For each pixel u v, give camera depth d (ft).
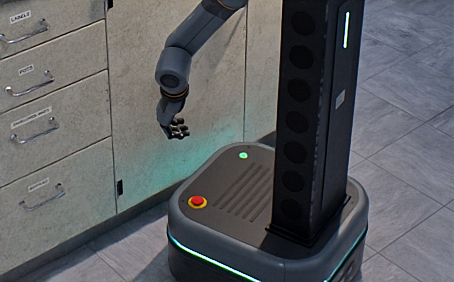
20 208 7.817
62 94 7.622
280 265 7.358
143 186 8.691
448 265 8.367
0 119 7.317
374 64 11.364
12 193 7.696
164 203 9.288
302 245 7.513
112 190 8.445
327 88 6.875
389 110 10.514
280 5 8.930
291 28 6.714
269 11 8.862
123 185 8.512
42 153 7.734
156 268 8.505
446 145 9.909
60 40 7.391
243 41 8.791
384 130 10.191
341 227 7.684
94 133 8.023
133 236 8.888
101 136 8.091
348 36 6.929
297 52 6.771
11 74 7.215
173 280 8.364
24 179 7.720
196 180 8.290
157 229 8.961
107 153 8.219
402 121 10.321
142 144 8.459
